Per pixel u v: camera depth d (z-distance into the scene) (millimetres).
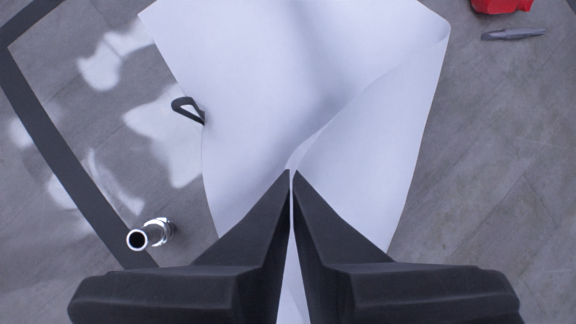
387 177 170
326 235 83
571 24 272
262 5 154
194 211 210
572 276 239
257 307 69
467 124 242
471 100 245
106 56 215
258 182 168
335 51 219
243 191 166
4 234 191
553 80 259
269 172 168
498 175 240
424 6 227
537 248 238
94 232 200
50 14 213
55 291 192
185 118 216
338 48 223
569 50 267
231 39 154
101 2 219
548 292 235
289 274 155
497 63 252
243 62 155
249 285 61
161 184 210
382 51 235
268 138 160
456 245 229
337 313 61
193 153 214
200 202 211
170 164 212
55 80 208
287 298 210
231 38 154
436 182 233
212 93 163
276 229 88
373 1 242
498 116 246
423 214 229
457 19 252
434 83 179
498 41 255
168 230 187
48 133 203
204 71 161
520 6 246
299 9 185
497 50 254
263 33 154
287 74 158
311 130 173
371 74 231
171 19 158
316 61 182
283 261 106
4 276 188
